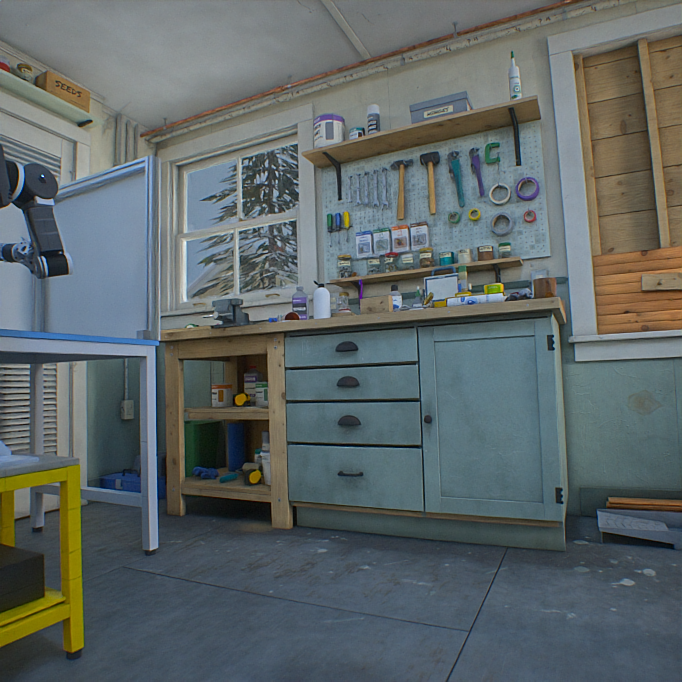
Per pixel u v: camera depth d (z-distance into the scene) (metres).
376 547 1.945
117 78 2.840
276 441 2.272
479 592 1.493
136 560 1.860
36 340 1.566
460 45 2.527
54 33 2.429
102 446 2.996
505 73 2.503
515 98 2.335
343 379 2.126
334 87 2.929
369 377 2.094
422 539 2.021
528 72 2.454
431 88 2.670
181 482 2.511
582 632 1.220
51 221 1.308
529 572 1.627
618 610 1.323
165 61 2.711
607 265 2.263
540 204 2.380
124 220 2.140
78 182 2.238
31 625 1.078
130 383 3.218
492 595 1.467
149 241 2.007
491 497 1.864
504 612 1.355
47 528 2.300
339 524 2.194
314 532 2.167
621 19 2.258
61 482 1.196
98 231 2.214
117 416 3.110
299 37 2.563
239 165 3.305
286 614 1.395
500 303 1.833
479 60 2.564
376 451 2.064
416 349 2.014
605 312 2.257
